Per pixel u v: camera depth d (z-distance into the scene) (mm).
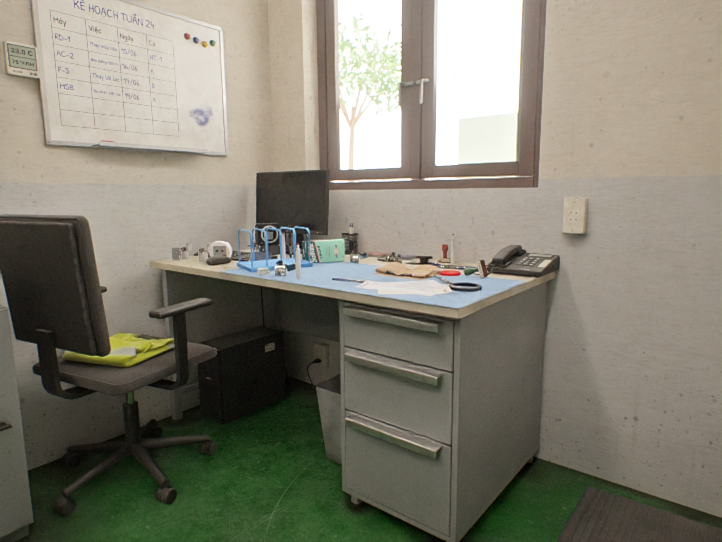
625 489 1715
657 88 1529
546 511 1600
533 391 1770
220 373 2158
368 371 1481
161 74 2120
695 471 1593
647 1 1518
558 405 1848
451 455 1337
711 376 1534
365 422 1489
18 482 1438
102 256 2005
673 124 1515
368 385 1488
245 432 2145
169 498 1641
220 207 2426
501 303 1467
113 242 2035
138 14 2022
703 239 1503
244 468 1863
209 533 1507
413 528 1523
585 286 1735
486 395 1439
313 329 2541
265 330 2442
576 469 1835
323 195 2233
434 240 2095
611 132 1624
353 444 1558
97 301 1438
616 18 1575
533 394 1773
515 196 1852
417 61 2153
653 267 1596
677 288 1562
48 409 1897
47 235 1415
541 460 1904
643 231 1601
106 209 2001
